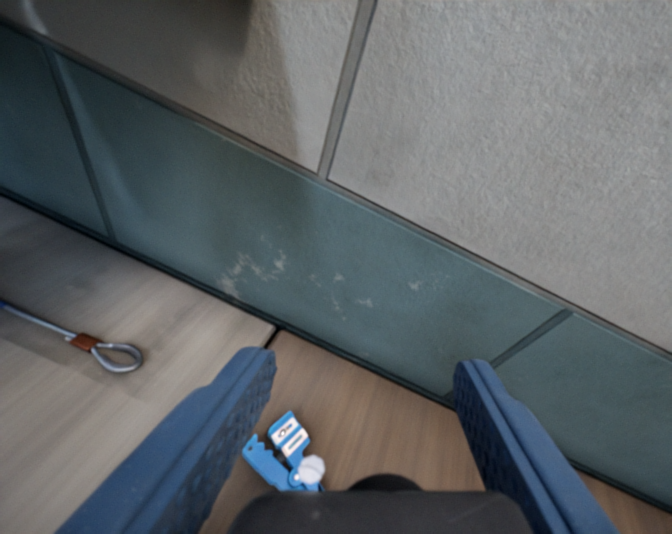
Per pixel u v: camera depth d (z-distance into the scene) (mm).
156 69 203
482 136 175
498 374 309
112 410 250
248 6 166
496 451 68
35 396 239
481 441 76
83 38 204
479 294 249
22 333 262
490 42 148
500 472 65
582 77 147
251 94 196
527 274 225
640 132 154
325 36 165
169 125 228
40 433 226
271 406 295
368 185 214
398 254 246
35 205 345
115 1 183
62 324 277
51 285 295
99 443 234
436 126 178
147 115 228
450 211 210
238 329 334
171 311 321
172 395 272
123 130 243
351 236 248
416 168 197
